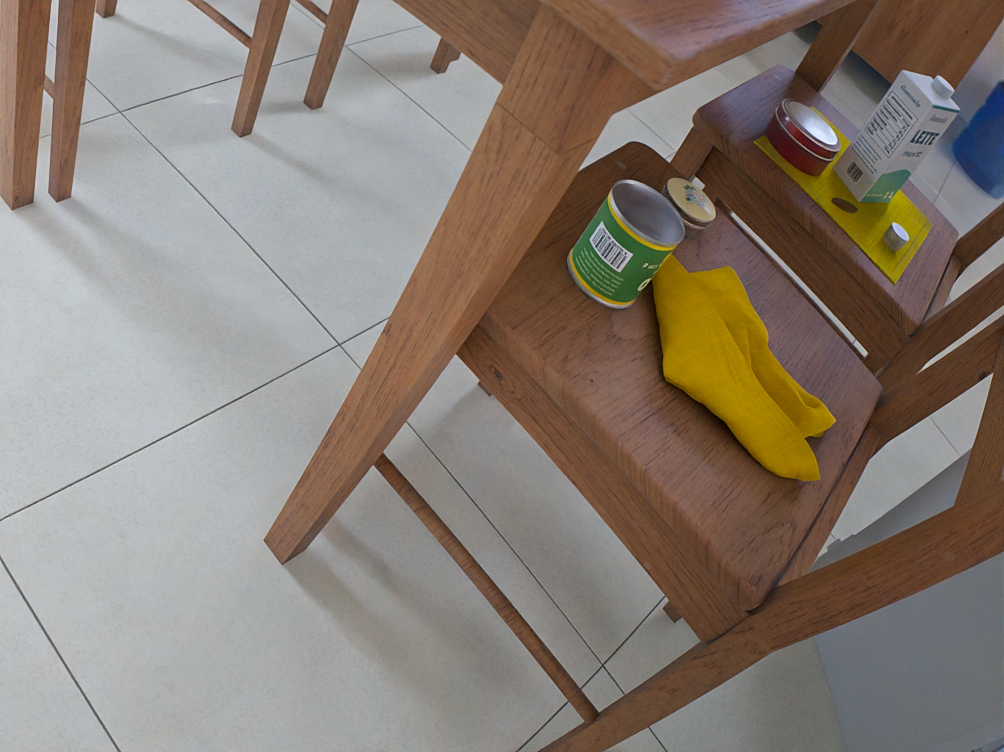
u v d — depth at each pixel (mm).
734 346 605
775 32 404
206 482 1048
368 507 1034
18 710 872
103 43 1594
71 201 1327
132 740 857
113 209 1321
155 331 1183
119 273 1243
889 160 739
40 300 1206
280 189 1373
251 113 1408
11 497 1023
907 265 738
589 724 702
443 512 1033
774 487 548
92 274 1239
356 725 869
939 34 1603
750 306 647
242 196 1356
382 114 1522
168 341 1174
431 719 872
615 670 901
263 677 902
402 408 708
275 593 963
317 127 1480
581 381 603
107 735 860
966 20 1503
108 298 1214
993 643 599
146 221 1309
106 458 1062
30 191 1296
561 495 1052
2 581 960
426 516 833
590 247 642
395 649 923
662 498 546
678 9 366
